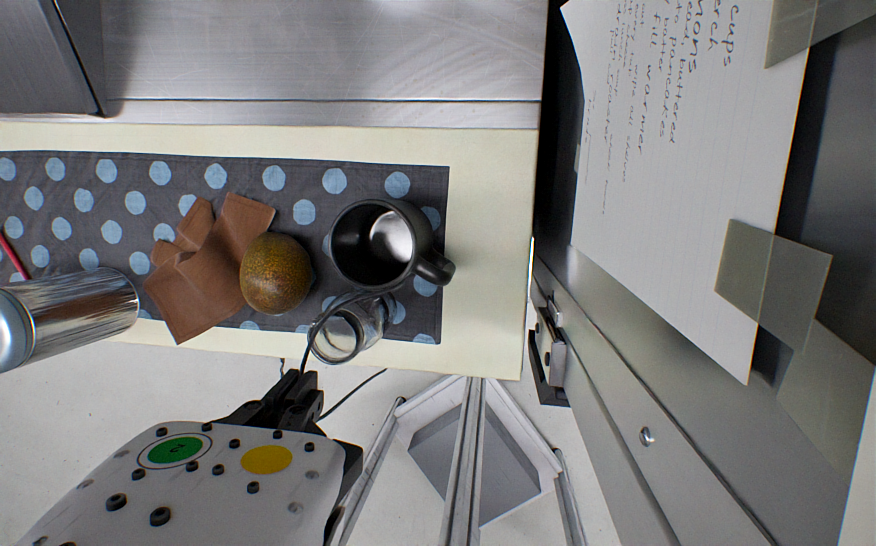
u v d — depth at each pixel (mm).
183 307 516
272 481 171
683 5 144
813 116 84
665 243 146
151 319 533
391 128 460
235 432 203
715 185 115
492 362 475
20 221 544
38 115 514
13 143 532
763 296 96
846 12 78
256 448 190
